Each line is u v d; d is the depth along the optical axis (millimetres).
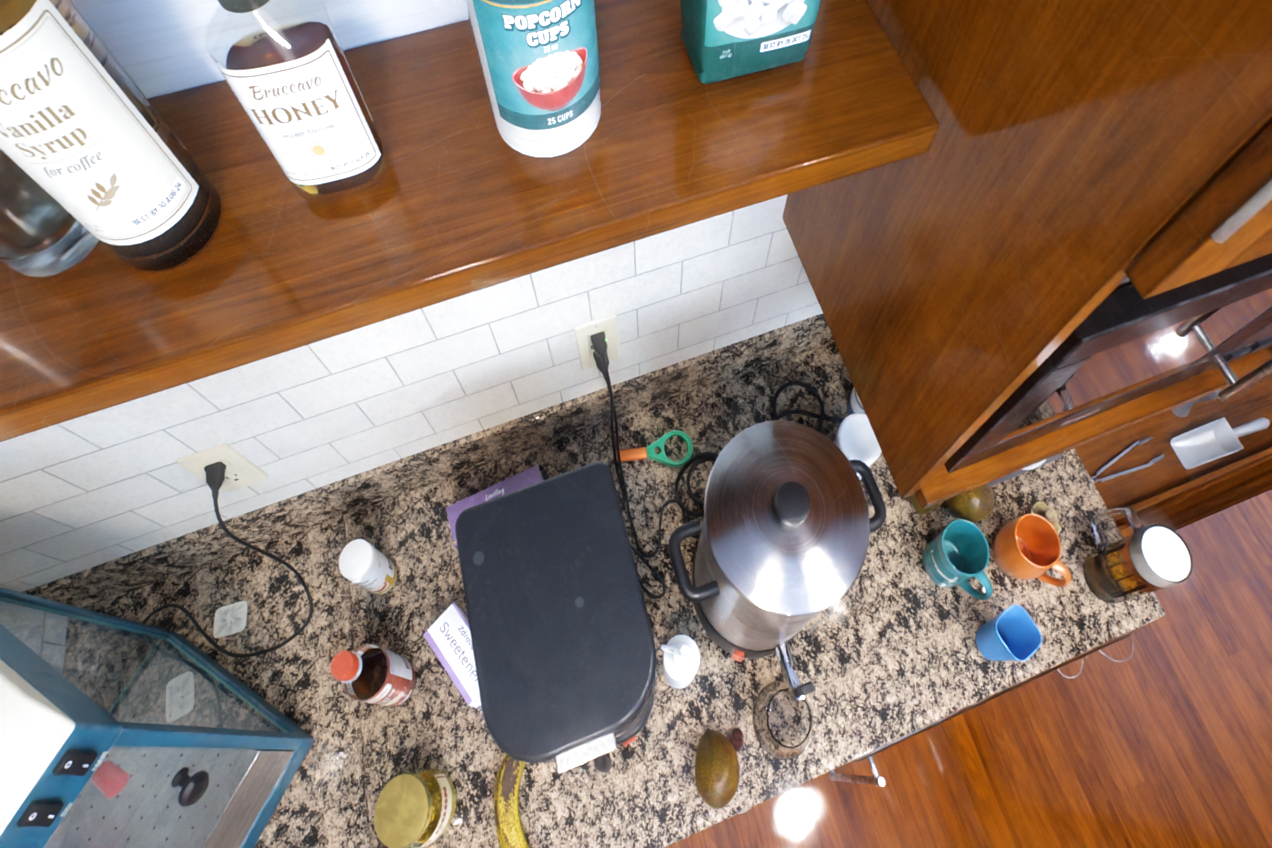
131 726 658
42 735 575
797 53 520
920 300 631
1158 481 1323
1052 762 1836
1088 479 1195
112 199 393
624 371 1123
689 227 872
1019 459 768
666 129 503
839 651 1074
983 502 1084
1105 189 401
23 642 669
